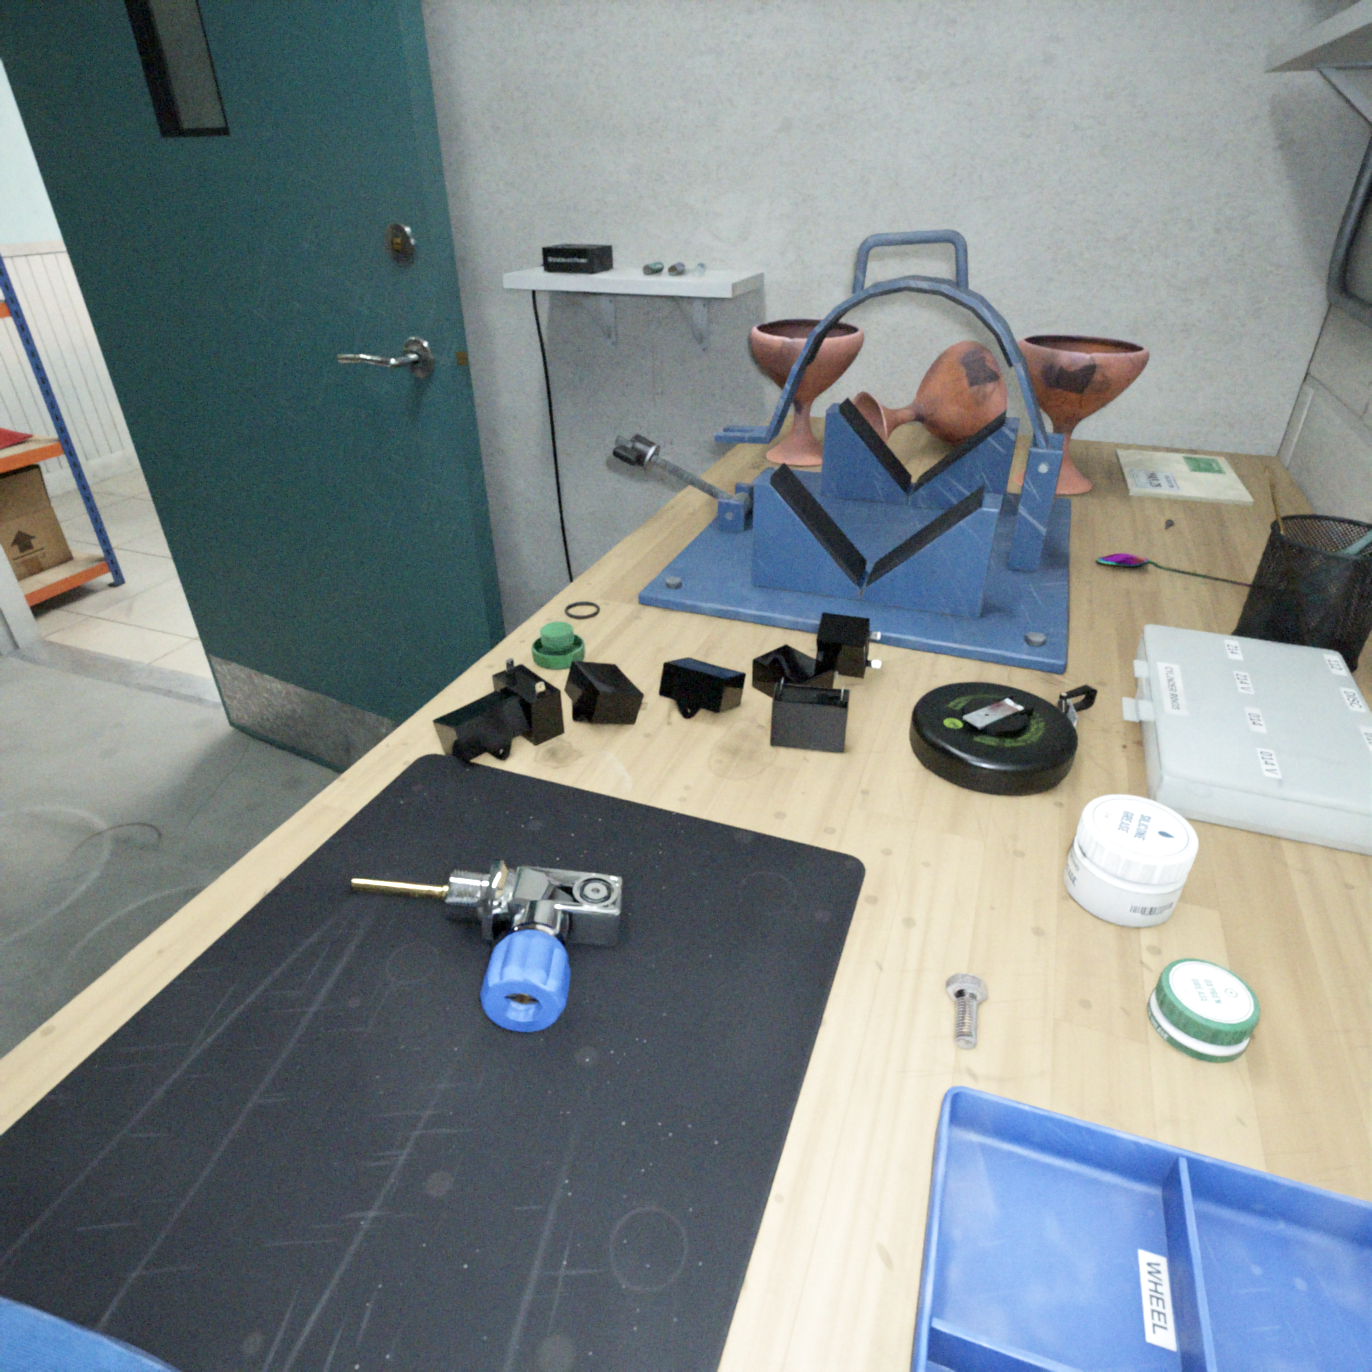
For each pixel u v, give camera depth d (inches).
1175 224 42.64
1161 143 41.33
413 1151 13.54
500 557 68.14
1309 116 39.01
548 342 57.74
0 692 95.43
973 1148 13.52
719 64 46.33
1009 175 44.11
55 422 107.57
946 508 37.10
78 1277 12.04
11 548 109.90
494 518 66.49
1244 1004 14.80
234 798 79.14
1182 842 17.04
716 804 21.04
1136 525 36.80
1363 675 26.04
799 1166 13.45
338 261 53.18
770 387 53.84
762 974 16.44
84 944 64.41
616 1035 15.31
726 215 49.89
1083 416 39.01
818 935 17.26
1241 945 17.16
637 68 47.84
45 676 98.36
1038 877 18.82
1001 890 18.50
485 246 56.06
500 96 51.18
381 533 63.01
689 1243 12.36
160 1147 13.63
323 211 51.96
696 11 45.53
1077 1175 13.15
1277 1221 12.47
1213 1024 14.48
